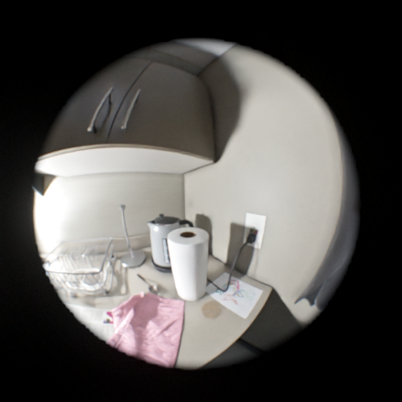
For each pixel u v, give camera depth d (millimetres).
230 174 346
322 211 97
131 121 164
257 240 263
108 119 120
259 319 168
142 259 372
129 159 273
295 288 115
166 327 96
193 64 226
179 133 258
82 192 267
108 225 377
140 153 246
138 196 477
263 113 178
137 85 120
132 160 289
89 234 297
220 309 160
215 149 392
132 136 179
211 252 465
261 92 139
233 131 298
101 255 315
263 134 209
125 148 191
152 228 340
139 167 389
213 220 443
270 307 159
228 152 338
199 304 184
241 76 148
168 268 330
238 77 162
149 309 143
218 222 417
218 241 422
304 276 106
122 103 125
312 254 106
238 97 223
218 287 245
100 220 346
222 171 376
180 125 255
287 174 178
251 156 264
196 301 196
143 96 154
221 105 306
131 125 168
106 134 132
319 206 105
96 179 317
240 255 322
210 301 193
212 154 350
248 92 178
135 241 463
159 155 287
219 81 251
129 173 432
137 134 185
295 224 166
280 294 152
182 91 226
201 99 288
